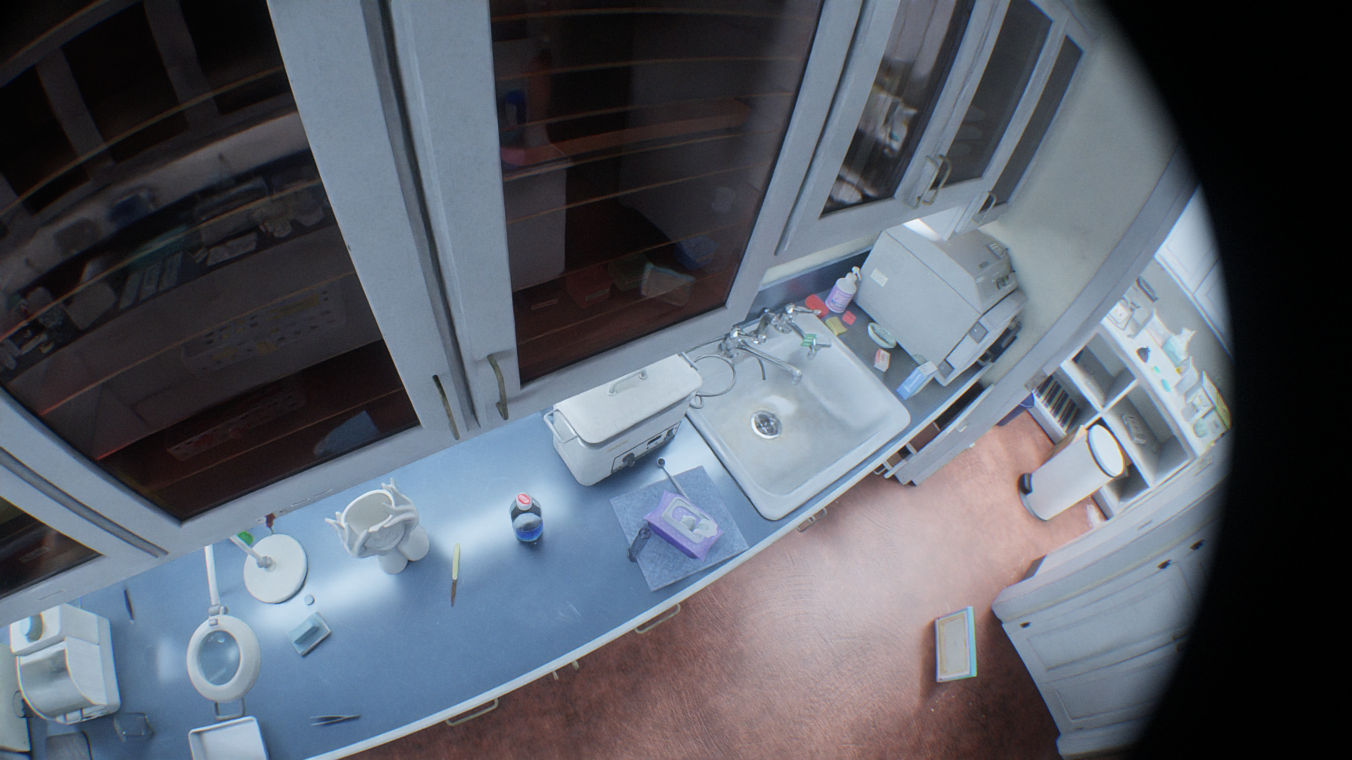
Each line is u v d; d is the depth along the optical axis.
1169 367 1.259
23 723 0.610
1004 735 1.224
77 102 0.311
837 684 1.511
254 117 0.454
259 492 0.532
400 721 0.824
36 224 0.359
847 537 1.880
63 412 0.371
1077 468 1.541
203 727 0.743
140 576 0.962
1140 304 1.528
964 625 1.410
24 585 0.417
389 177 0.322
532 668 0.897
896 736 1.345
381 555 0.955
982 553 1.763
